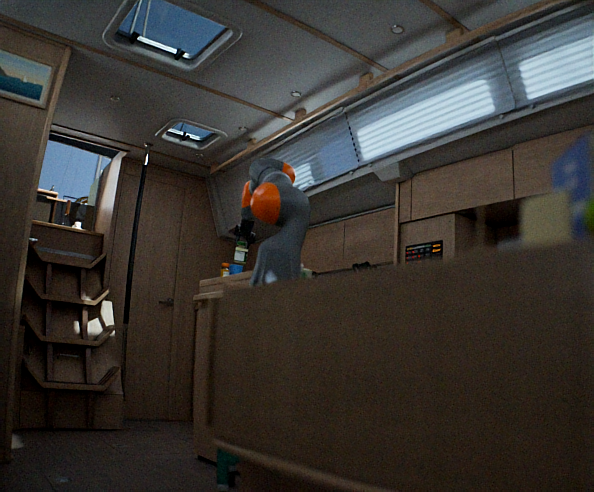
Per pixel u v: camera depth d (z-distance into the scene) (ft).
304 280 3.549
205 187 13.480
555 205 2.485
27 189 6.362
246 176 12.401
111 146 11.010
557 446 2.086
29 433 7.914
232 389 3.892
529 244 2.608
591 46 6.260
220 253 13.694
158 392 11.923
